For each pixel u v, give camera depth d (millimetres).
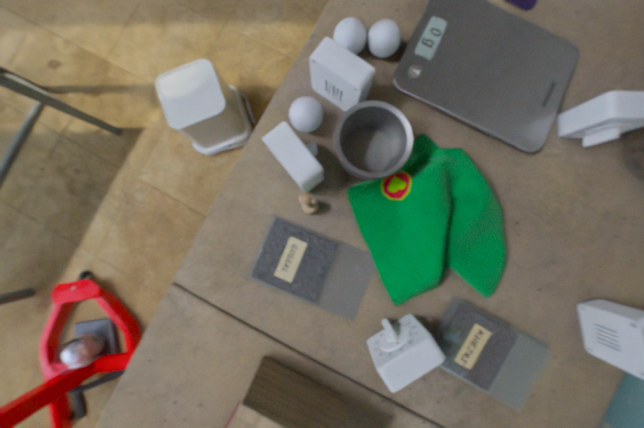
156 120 1196
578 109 302
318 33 339
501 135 316
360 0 341
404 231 323
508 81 319
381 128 323
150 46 1208
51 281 1170
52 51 1207
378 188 329
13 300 1086
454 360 308
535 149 316
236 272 328
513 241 330
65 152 1191
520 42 320
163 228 1179
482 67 319
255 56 1207
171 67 1205
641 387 306
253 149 333
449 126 335
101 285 1169
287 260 320
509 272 328
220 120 944
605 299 327
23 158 1189
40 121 1196
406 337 275
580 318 325
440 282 328
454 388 323
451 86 318
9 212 1181
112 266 1174
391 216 328
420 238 308
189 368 324
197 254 329
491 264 313
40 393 854
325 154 333
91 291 1076
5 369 1155
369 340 319
